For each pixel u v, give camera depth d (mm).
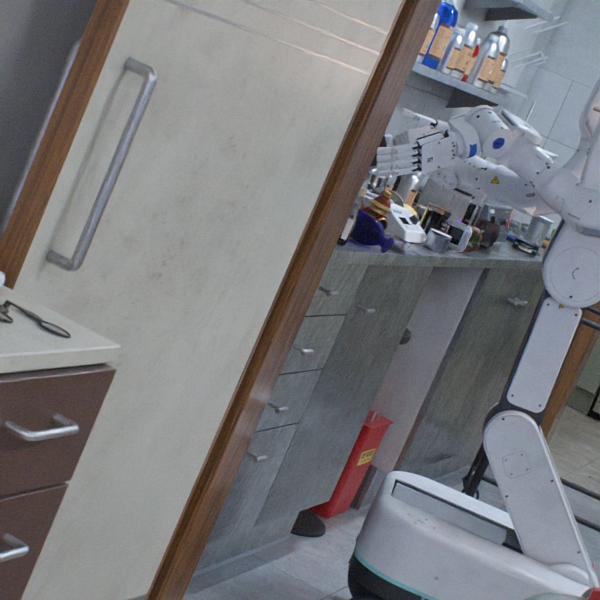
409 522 3907
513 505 4021
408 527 3900
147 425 3001
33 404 2083
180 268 2850
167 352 2944
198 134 2704
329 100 3059
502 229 5431
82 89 2384
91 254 2583
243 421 3379
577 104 6894
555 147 6926
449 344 5199
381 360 4528
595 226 3657
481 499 6113
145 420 2986
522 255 5455
